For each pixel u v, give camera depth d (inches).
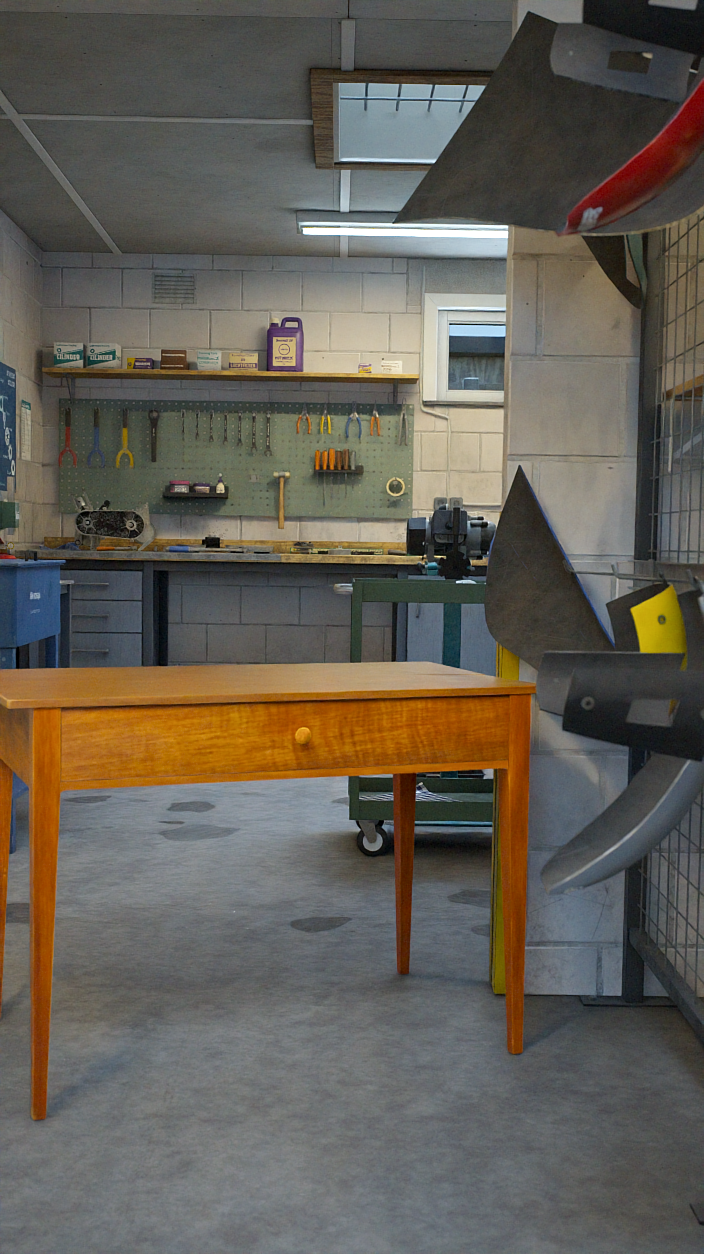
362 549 290.22
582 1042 108.88
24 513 280.00
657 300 113.98
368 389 295.99
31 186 239.30
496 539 114.80
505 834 105.20
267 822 192.71
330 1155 88.04
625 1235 78.38
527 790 104.90
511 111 94.45
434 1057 105.19
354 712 99.28
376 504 296.74
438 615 272.87
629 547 117.66
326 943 134.77
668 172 65.69
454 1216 80.29
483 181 94.60
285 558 270.65
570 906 119.65
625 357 116.82
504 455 119.29
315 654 299.59
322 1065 103.22
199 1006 115.90
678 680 64.30
